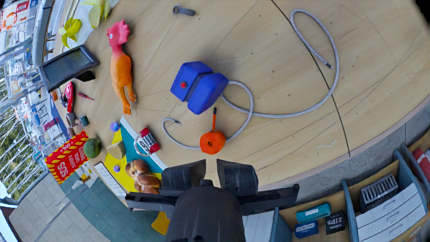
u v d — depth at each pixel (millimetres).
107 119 540
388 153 765
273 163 368
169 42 311
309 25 198
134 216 2310
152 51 335
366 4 108
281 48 243
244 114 336
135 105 441
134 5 282
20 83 1692
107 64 406
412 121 502
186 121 400
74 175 1809
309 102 269
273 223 1303
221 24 258
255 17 229
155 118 435
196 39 289
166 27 294
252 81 295
